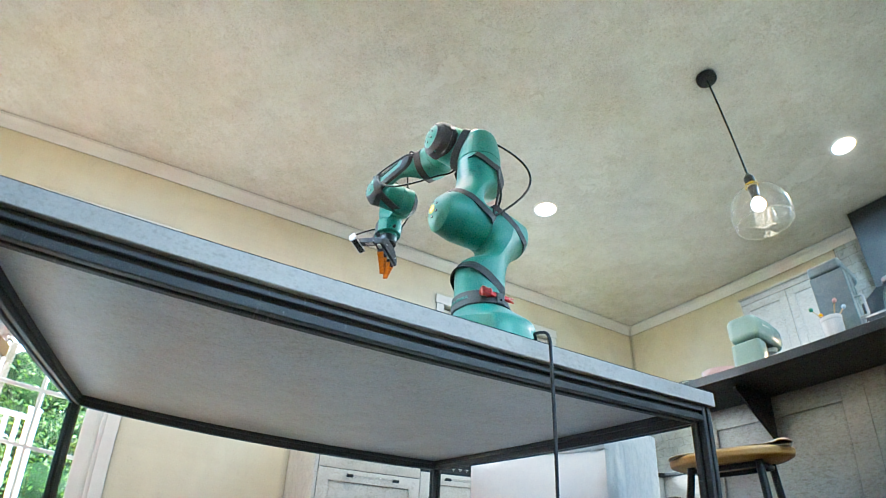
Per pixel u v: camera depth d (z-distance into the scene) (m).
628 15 1.984
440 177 1.441
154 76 2.428
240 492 2.607
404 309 0.681
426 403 1.081
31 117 2.676
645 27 2.026
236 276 0.582
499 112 2.584
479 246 1.047
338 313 0.636
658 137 2.631
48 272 0.607
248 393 1.125
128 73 2.402
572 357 0.821
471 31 2.146
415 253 3.921
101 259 0.504
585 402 1.005
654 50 2.129
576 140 2.721
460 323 0.723
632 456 1.769
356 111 2.641
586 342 4.626
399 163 1.461
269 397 1.143
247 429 1.606
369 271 3.679
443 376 0.889
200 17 2.107
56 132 2.778
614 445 1.663
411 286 3.823
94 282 0.626
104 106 2.619
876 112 2.202
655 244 3.605
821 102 2.222
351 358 0.831
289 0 2.035
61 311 0.740
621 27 2.044
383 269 1.558
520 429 1.285
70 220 0.491
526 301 4.422
